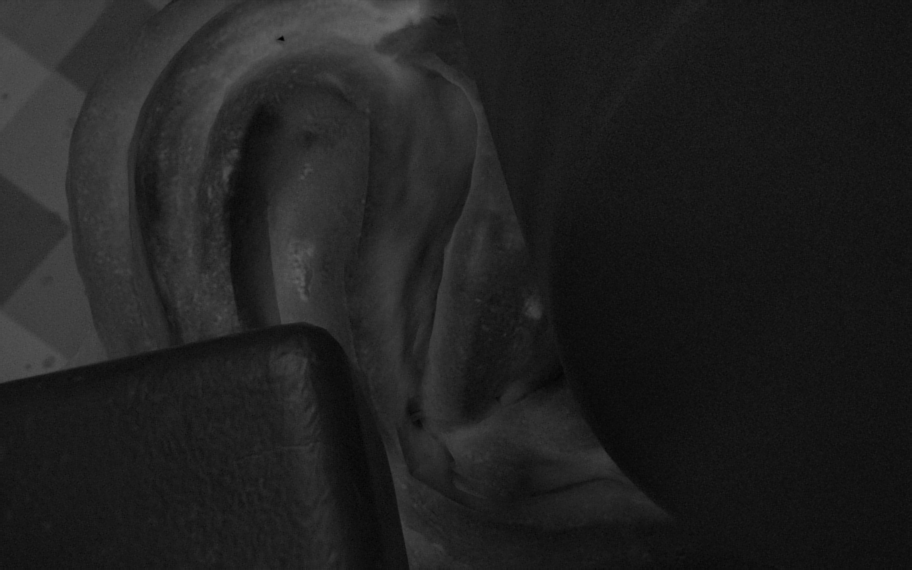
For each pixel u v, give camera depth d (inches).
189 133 12.68
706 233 5.60
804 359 5.78
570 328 5.70
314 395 4.51
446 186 12.94
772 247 5.63
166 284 12.79
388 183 12.46
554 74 5.96
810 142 5.51
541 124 5.96
